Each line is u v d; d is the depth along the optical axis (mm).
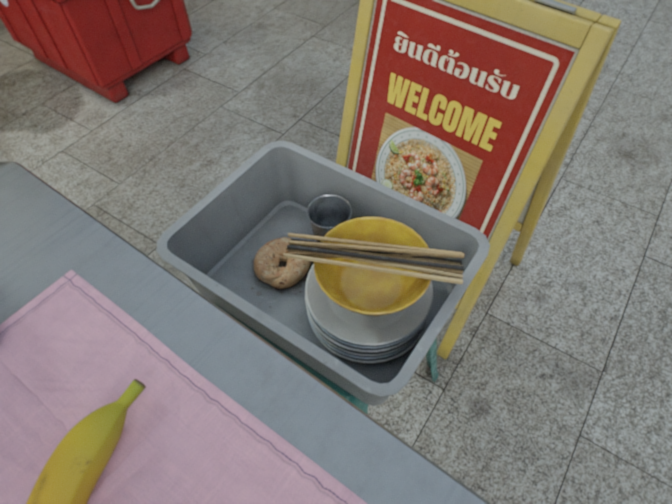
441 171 923
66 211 462
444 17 778
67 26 1536
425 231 718
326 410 343
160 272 418
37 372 362
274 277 742
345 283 657
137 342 376
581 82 689
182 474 317
